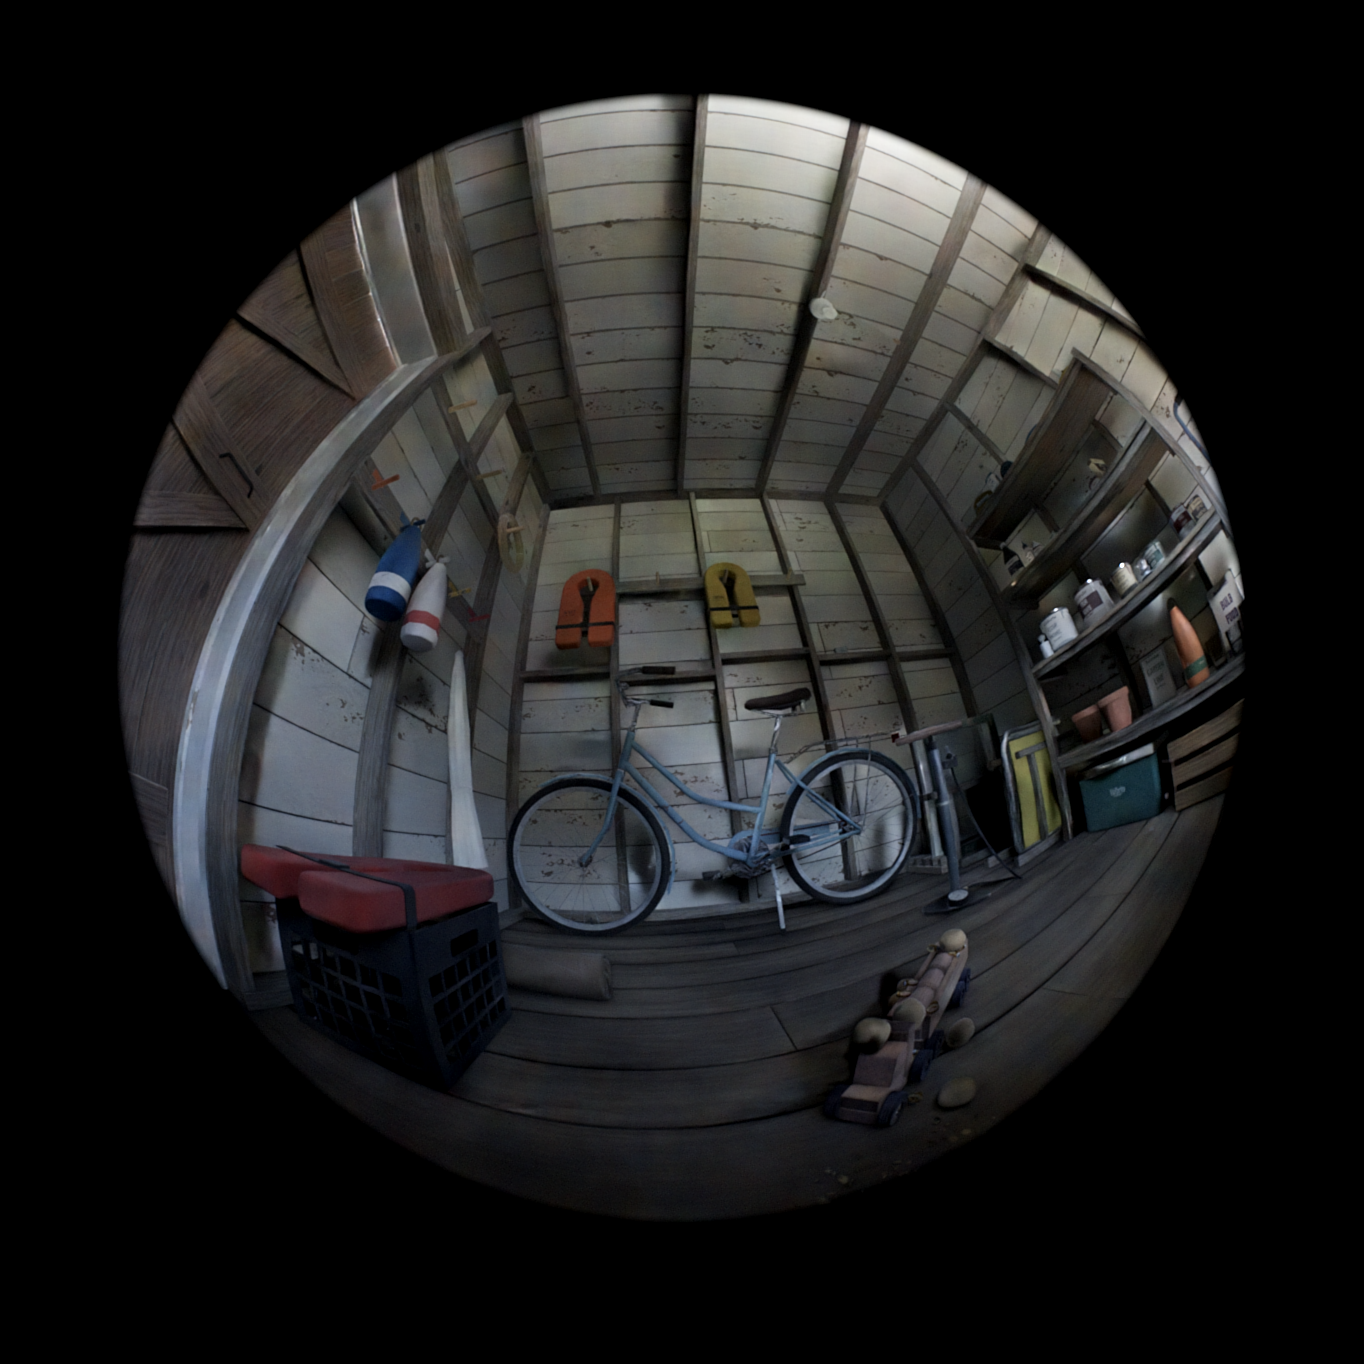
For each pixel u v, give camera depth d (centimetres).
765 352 150.4
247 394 26.7
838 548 251.5
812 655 201.8
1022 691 149.7
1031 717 142.1
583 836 165.8
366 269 41.8
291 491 52.9
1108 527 79.4
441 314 76.3
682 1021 51.1
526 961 64.4
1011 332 87.9
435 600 87.7
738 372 164.3
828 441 214.9
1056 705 123.9
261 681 41.6
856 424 197.2
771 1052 36.1
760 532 255.0
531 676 193.2
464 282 84.5
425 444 99.9
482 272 84.4
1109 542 80.8
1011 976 30.4
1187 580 39.2
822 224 72.2
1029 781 100.5
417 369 82.9
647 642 213.7
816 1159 9.8
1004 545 130.1
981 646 183.7
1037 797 95.1
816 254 89.3
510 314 111.8
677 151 40.8
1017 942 40.2
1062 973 21.1
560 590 229.4
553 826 167.2
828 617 224.1
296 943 24.8
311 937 24.6
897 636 219.4
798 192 57.5
